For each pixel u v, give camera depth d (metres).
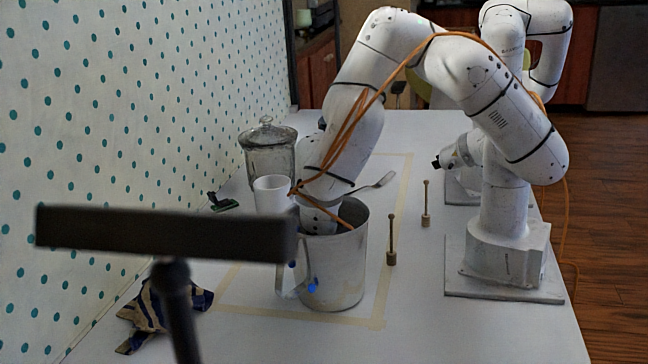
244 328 0.853
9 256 0.700
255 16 1.602
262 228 0.293
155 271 0.323
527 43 3.931
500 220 0.883
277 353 0.794
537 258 0.863
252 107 1.603
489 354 0.763
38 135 0.746
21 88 0.712
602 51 3.850
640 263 2.198
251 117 1.597
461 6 3.909
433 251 1.032
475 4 3.881
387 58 0.733
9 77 0.691
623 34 3.770
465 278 0.923
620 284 2.078
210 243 0.300
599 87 3.956
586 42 3.831
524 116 0.697
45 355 0.771
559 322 0.816
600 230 2.470
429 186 1.313
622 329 1.836
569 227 2.515
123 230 0.313
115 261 0.939
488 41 0.931
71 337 0.827
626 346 1.757
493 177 0.865
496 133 0.707
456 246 1.023
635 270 2.155
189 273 0.331
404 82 2.503
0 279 0.686
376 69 0.736
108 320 0.893
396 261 0.994
